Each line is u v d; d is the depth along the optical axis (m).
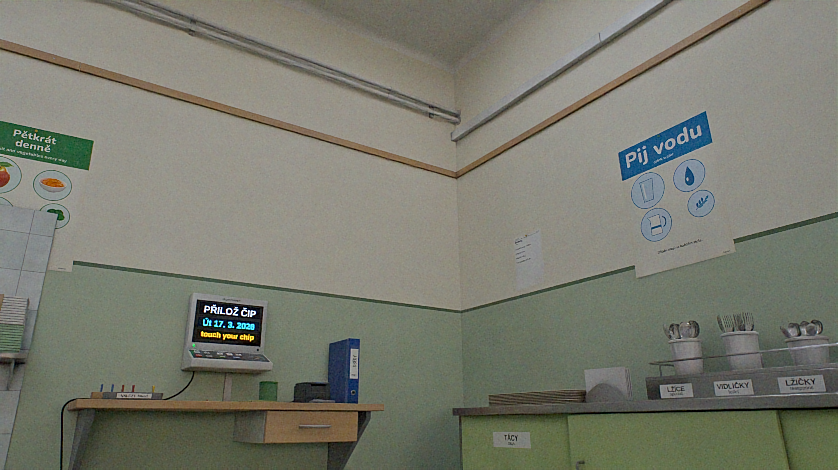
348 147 3.198
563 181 2.828
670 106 2.384
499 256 3.138
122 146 2.519
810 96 1.928
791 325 1.768
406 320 3.113
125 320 2.338
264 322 2.598
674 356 2.023
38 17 2.467
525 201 3.037
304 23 3.272
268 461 2.504
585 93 2.806
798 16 2.007
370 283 3.047
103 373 2.244
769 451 1.353
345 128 3.233
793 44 2.005
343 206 3.083
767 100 2.048
